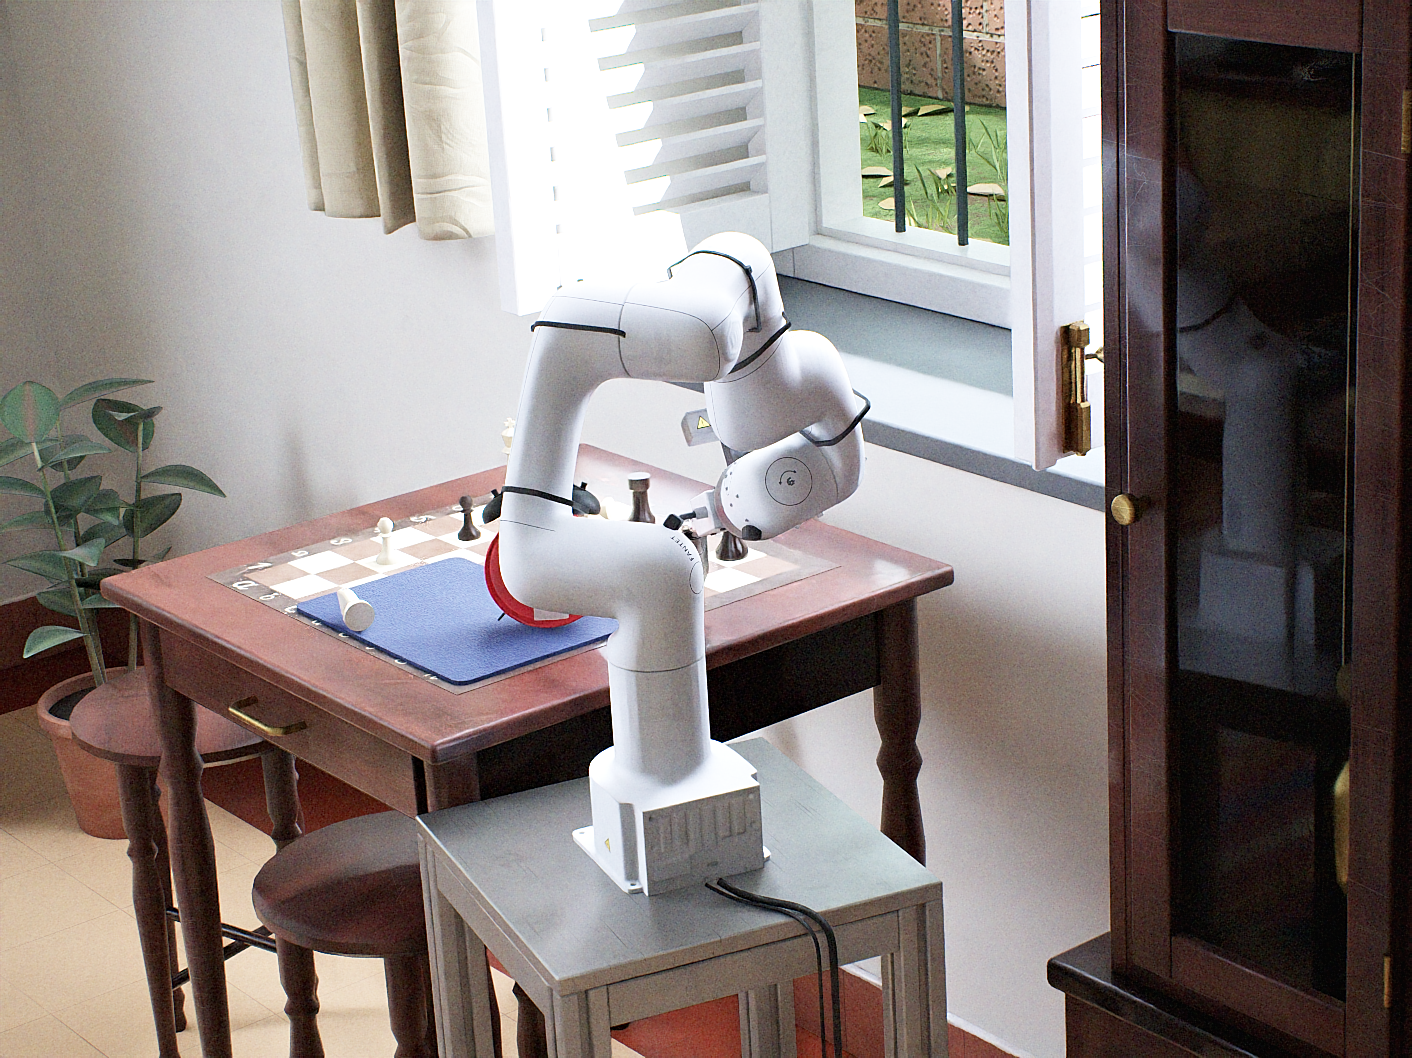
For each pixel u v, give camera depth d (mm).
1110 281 2373
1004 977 3130
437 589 2838
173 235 4239
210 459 4327
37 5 4402
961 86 3419
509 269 3311
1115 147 2331
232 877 3929
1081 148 2621
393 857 2880
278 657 2700
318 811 4120
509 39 3226
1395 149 2084
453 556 2941
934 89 8927
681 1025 3464
